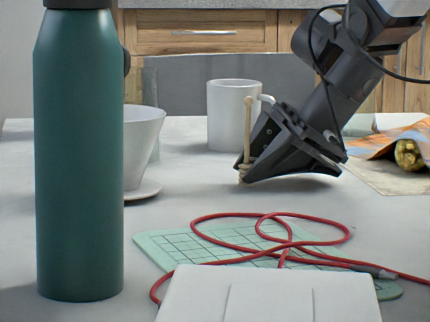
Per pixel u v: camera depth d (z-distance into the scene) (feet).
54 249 2.481
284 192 3.666
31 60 8.954
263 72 7.260
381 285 2.621
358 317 1.778
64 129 2.415
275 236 3.065
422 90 9.783
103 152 2.449
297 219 3.296
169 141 4.631
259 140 3.776
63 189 2.443
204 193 3.638
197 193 3.637
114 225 2.512
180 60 7.039
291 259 2.812
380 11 3.454
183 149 4.446
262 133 3.767
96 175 2.448
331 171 3.772
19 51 8.923
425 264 2.831
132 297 2.534
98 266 2.492
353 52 3.545
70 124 2.410
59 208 2.455
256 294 1.874
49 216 2.474
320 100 3.679
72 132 2.414
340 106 3.659
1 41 8.882
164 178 3.872
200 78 7.130
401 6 3.403
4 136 4.711
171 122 5.149
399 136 4.078
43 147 2.454
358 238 3.083
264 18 9.409
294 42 3.847
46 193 2.470
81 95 2.399
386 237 3.097
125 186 3.500
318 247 2.955
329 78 3.685
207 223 3.235
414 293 2.587
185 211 3.382
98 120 2.426
